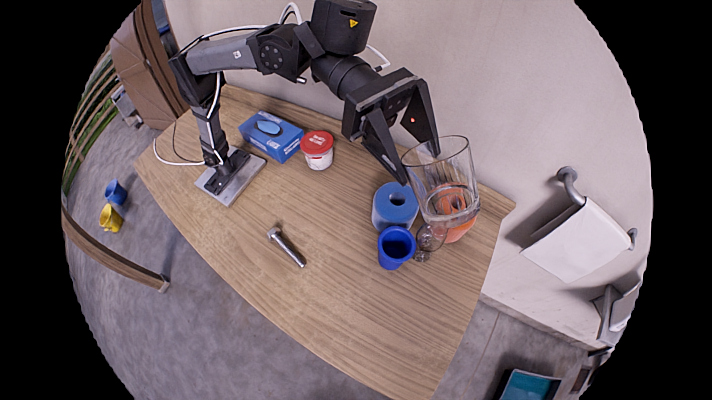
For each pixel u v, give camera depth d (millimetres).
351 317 493
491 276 980
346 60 244
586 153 341
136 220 1582
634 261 331
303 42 217
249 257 566
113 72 2321
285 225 616
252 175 689
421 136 293
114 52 1055
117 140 2308
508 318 1208
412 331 473
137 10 677
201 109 398
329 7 187
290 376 1070
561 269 536
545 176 461
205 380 990
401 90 228
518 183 533
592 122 286
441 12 330
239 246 582
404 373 423
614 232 323
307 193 670
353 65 242
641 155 192
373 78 241
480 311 1251
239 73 828
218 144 535
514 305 1071
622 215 332
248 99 883
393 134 674
